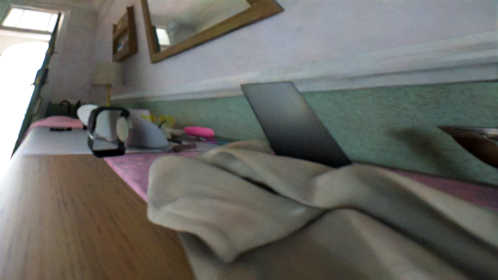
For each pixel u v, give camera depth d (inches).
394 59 9.11
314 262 2.73
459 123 7.70
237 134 16.29
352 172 3.30
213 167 4.57
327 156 6.34
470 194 5.46
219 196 3.78
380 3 10.46
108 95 39.54
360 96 10.33
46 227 3.64
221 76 19.33
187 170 4.67
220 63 19.84
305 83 12.35
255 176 4.40
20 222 3.78
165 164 5.12
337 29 11.87
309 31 13.21
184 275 2.66
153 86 31.97
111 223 3.83
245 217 3.16
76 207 4.40
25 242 3.22
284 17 14.98
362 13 11.01
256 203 3.51
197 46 23.90
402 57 8.93
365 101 10.12
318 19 12.90
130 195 5.10
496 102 7.15
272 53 15.18
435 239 3.00
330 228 3.15
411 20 9.37
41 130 18.10
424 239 3.11
